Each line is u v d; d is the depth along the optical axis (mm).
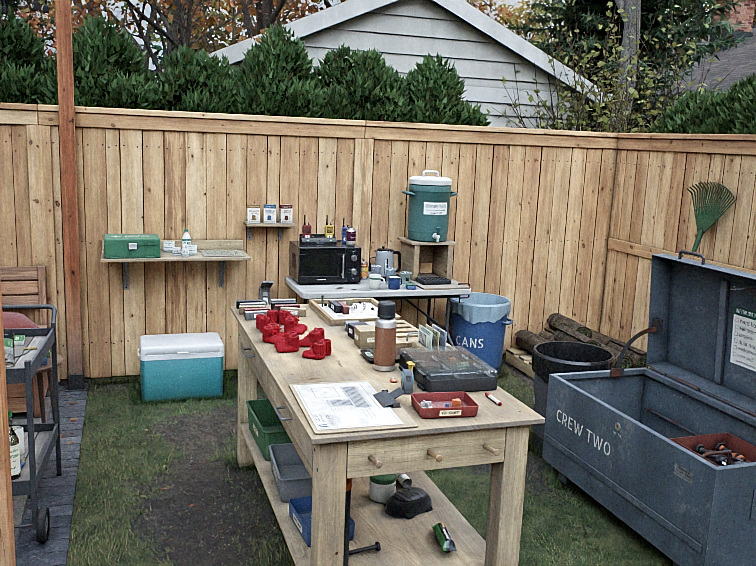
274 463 3272
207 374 5044
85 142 4969
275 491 3255
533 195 6091
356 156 5547
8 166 4851
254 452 3643
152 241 4881
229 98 6236
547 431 4062
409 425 2418
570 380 4080
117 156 5047
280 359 3089
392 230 5765
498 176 5960
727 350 3813
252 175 5351
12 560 2057
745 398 3690
